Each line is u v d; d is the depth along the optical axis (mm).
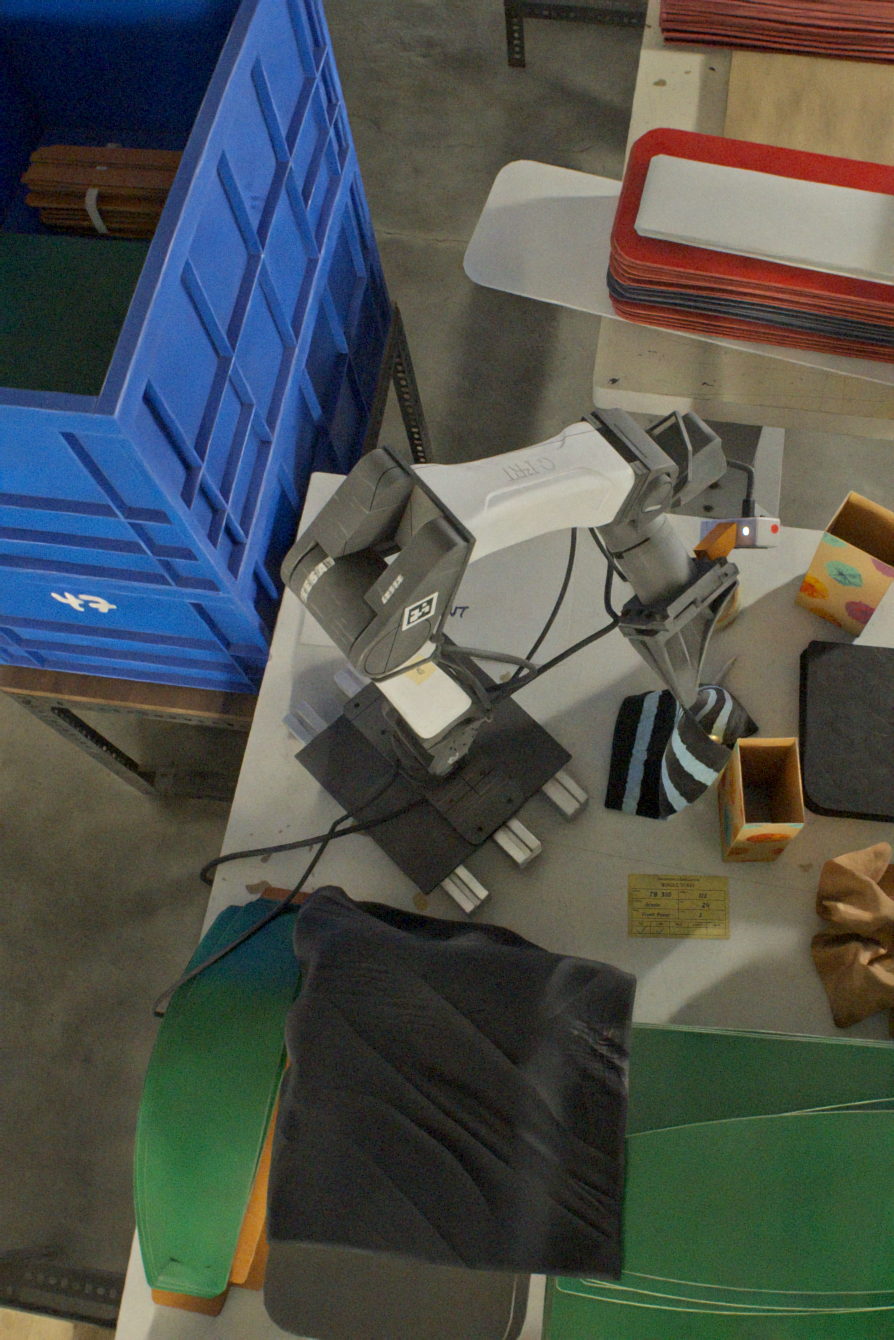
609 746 1166
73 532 1071
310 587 744
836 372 1327
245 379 1093
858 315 1265
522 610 1217
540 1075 887
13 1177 1710
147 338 876
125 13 1168
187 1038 985
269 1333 976
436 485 735
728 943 1098
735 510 1771
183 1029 988
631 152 1314
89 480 968
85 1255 1674
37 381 1079
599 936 1099
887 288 1245
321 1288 839
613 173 2399
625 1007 939
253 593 1223
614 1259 848
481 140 2428
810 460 2164
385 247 2326
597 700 1183
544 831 1134
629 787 1147
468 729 997
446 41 2531
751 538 982
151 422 932
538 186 1414
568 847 1129
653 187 1277
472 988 905
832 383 1322
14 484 992
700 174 1284
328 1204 857
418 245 2329
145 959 1830
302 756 1120
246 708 1430
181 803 1919
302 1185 858
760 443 2095
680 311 1315
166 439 964
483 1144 871
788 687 1191
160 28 1185
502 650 1200
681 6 1434
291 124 1156
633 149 1316
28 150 1308
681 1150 873
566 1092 896
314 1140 869
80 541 1072
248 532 1153
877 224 1262
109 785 1929
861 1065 929
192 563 1104
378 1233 850
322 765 1117
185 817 1911
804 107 1453
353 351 1498
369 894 1111
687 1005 1078
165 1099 964
